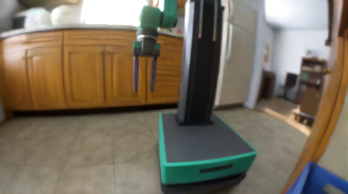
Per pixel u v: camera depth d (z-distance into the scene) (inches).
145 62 44.94
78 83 35.92
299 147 27.08
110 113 47.13
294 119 51.60
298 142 29.97
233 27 50.70
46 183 11.94
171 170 13.18
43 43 25.84
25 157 14.22
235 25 51.07
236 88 62.76
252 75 67.52
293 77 95.57
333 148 5.68
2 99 20.48
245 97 69.65
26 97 26.44
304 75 94.02
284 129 40.85
